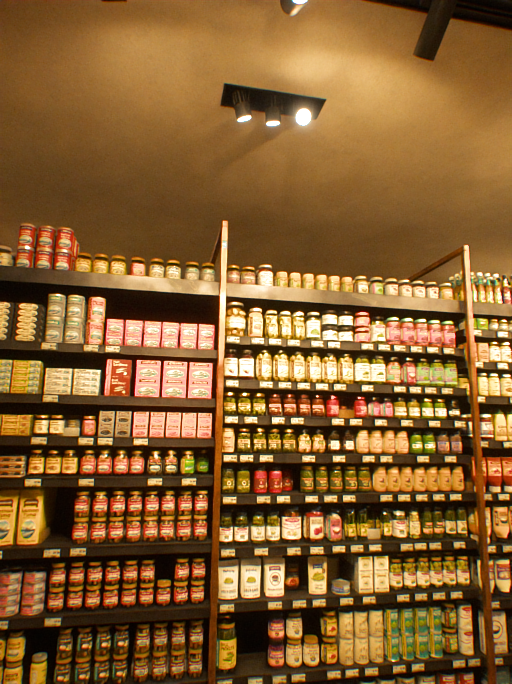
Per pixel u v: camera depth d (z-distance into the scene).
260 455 2.136
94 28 1.557
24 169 2.432
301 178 2.472
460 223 2.976
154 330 2.164
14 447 2.330
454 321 2.596
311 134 2.100
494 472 2.383
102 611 1.928
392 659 2.131
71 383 2.065
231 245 3.405
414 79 1.759
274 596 2.073
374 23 1.519
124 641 1.929
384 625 2.181
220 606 1.996
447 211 2.816
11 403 2.252
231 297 2.340
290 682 2.008
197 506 2.076
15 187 2.619
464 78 1.749
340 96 1.856
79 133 2.122
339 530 2.181
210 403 2.142
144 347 2.122
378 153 2.235
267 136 2.120
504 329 2.538
